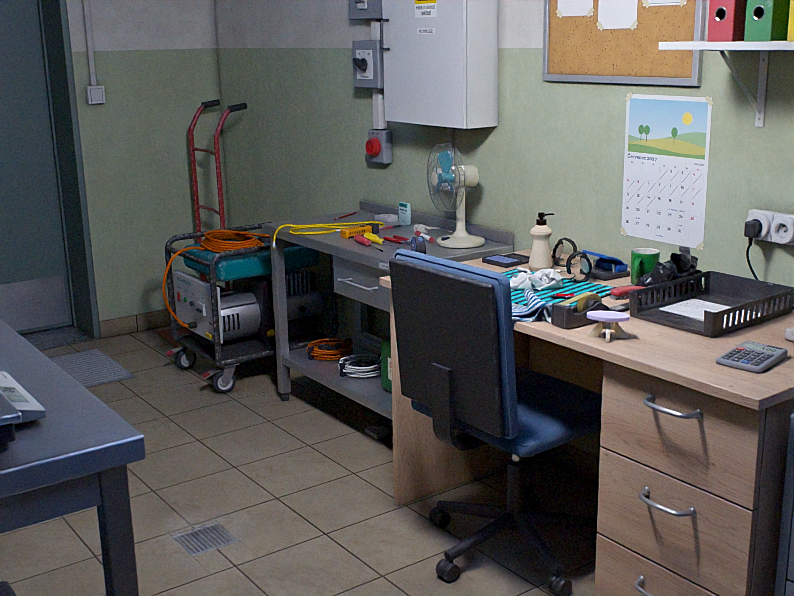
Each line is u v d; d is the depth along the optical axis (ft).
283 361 13.009
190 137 15.883
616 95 9.549
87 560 9.269
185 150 16.360
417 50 11.159
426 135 12.104
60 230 16.427
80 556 9.343
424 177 12.280
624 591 7.663
